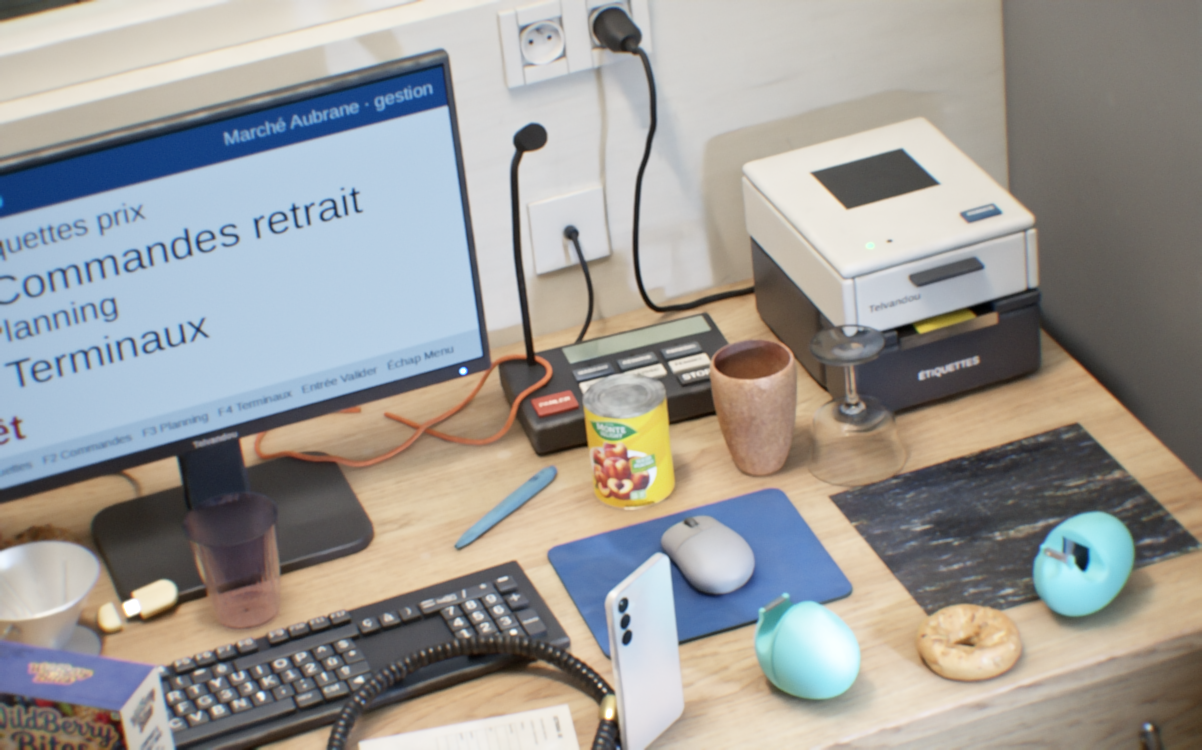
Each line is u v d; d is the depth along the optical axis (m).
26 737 2.450
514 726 2.659
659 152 3.167
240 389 2.882
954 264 2.947
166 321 2.823
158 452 2.884
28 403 2.812
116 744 2.417
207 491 2.967
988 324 2.990
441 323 2.924
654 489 2.917
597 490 2.936
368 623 2.774
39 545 2.825
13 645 2.485
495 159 3.105
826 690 2.612
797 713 2.636
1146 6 2.914
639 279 3.156
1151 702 2.731
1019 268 2.983
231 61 2.970
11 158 2.707
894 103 3.239
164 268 2.798
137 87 2.941
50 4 5.896
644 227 3.202
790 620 2.617
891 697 2.642
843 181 3.057
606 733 2.580
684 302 3.241
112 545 2.938
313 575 2.883
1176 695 2.737
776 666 2.622
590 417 2.891
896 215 2.989
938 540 2.828
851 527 2.862
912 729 2.621
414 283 2.895
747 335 3.172
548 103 3.097
